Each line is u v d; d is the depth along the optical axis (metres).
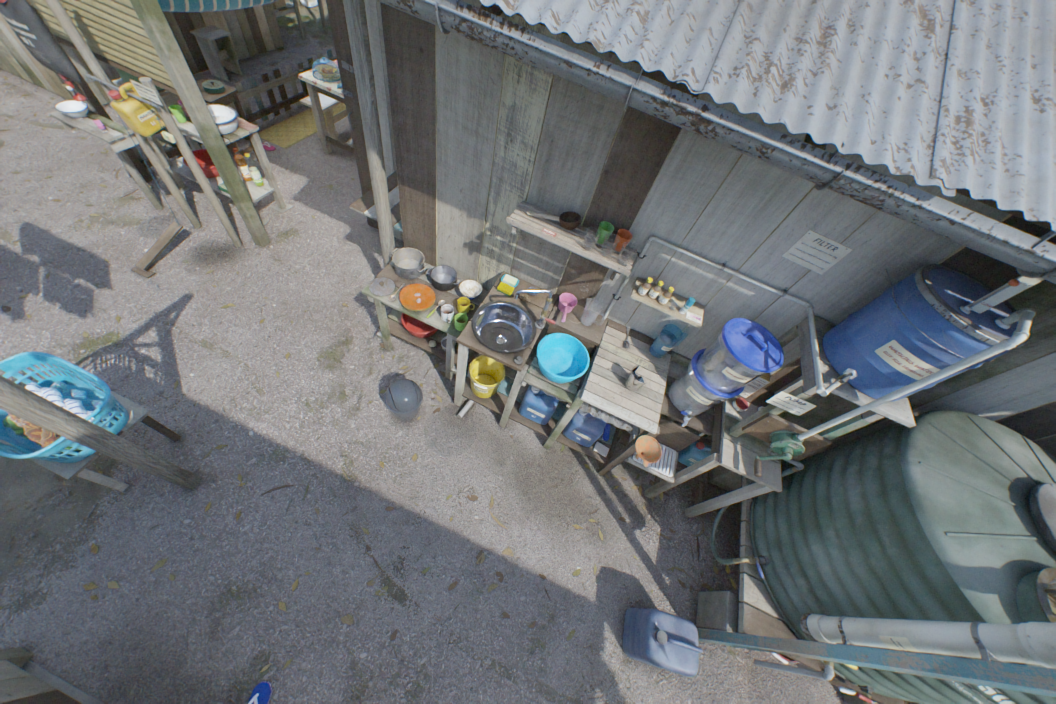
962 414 1.802
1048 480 1.592
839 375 1.697
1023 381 1.770
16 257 2.820
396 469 2.527
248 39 4.989
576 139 1.739
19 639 1.759
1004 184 1.093
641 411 2.119
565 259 2.277
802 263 1.755
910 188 1.108
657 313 2.309
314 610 2.034
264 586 2.047
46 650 1.757
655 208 1.834
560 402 2.878
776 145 1.049
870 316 1.580
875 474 1.693
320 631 1.989
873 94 1.147
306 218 3.661
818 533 1.855
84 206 3.205
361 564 2.190
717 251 1.873
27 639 1.764
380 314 2.650
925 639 1.281
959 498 1.481
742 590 2.110
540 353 2.325
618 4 1.192
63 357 2.493
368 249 3.599
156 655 1.820
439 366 3.039
